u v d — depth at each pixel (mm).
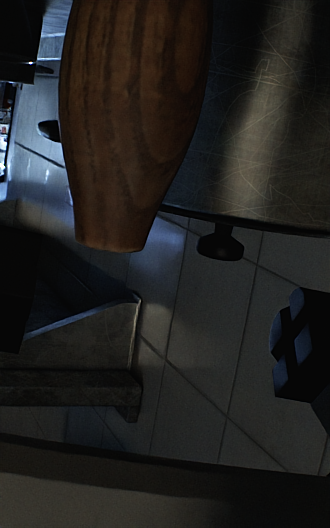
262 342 881
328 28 407
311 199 430
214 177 421
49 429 1639
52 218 1716
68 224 1601
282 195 424
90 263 1454
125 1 114
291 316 151
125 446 1238
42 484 95
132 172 122
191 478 103
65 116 123
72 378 1156
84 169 123
